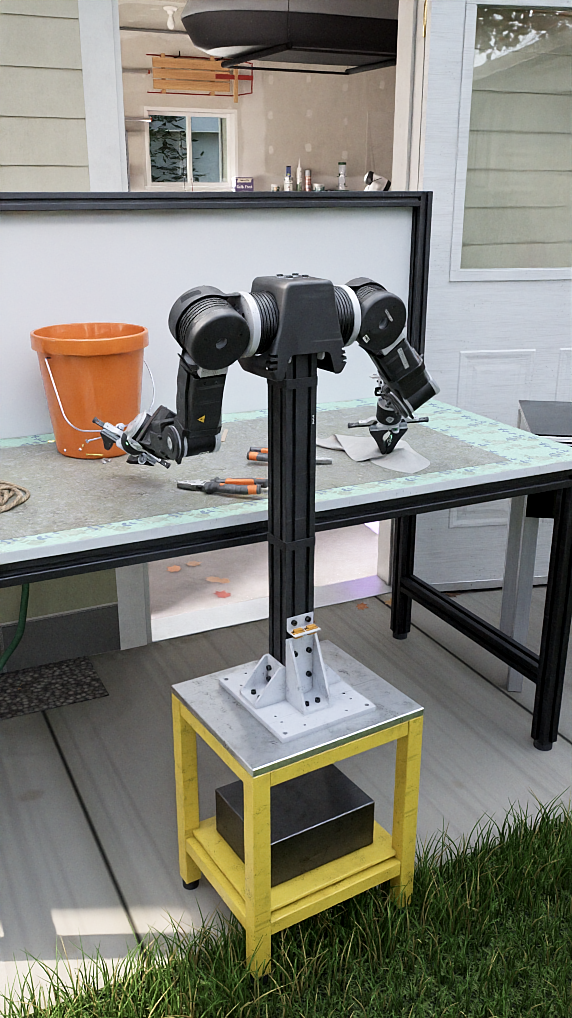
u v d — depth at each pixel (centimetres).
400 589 287.5
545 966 165.8
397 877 180.8
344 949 164.4
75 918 182.8
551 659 227.3
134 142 818.7
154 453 170.3
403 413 171.8
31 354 221.1
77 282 220.7
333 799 178.6
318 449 215.5
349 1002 164.2
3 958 173.3
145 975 164.0
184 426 150.1
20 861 198.1
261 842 156.7
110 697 261.2
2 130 228.2
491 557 325.3
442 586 325.5
